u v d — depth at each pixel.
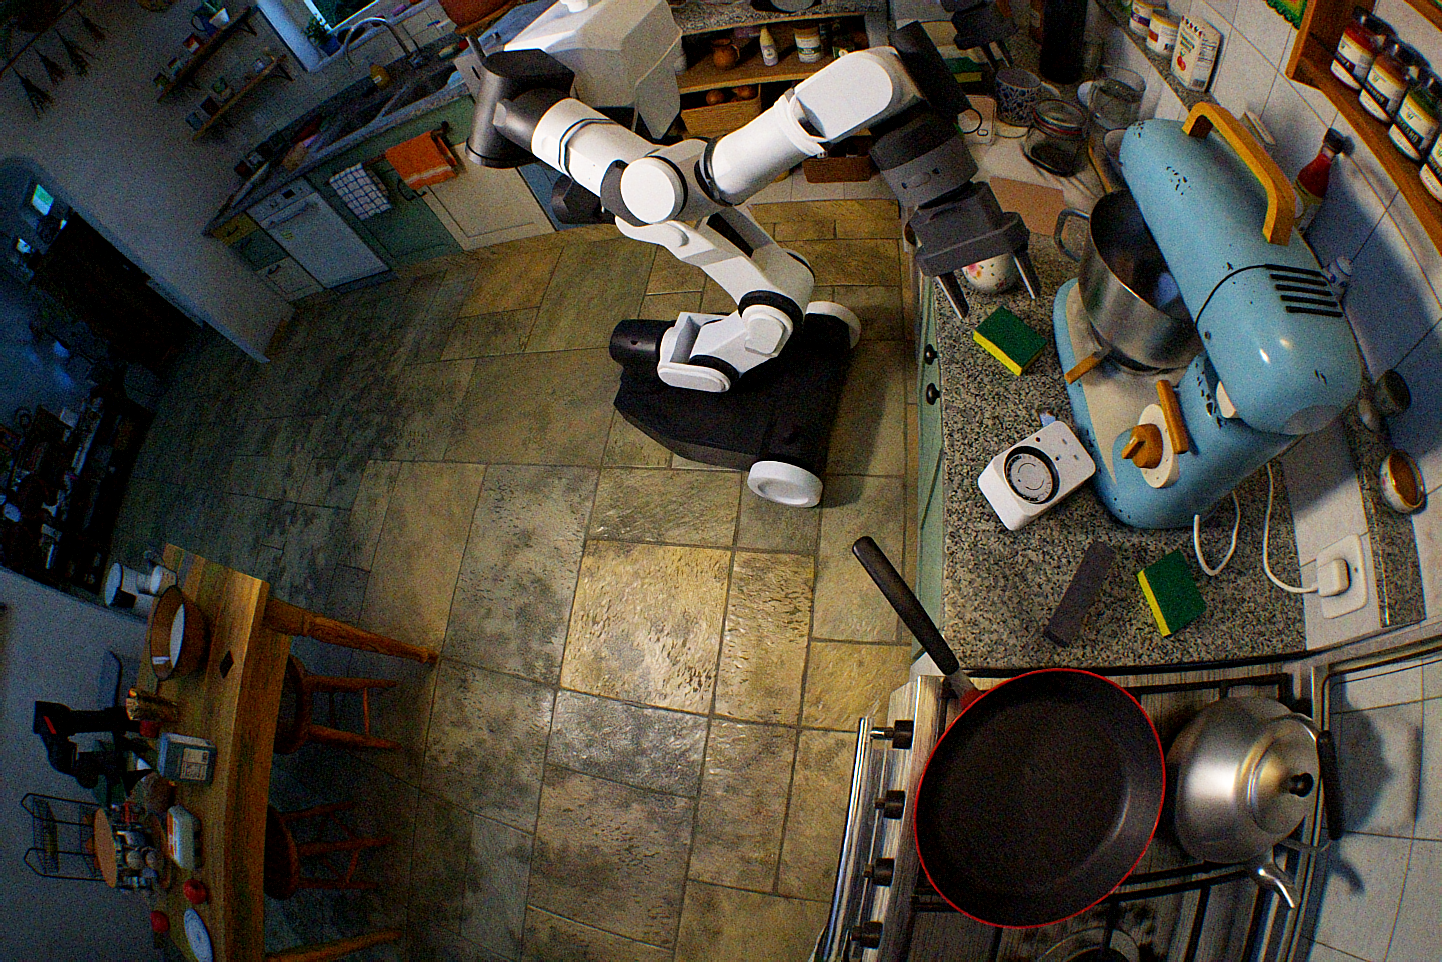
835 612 1.455
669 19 0.717
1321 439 0.401
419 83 1.851
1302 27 0.240
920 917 0.455
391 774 1.551
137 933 1.220
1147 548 0.515
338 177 1.834
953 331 0.687
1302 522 0.436
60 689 1.322
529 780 1.451
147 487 2.898
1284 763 0.274
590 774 1.425
